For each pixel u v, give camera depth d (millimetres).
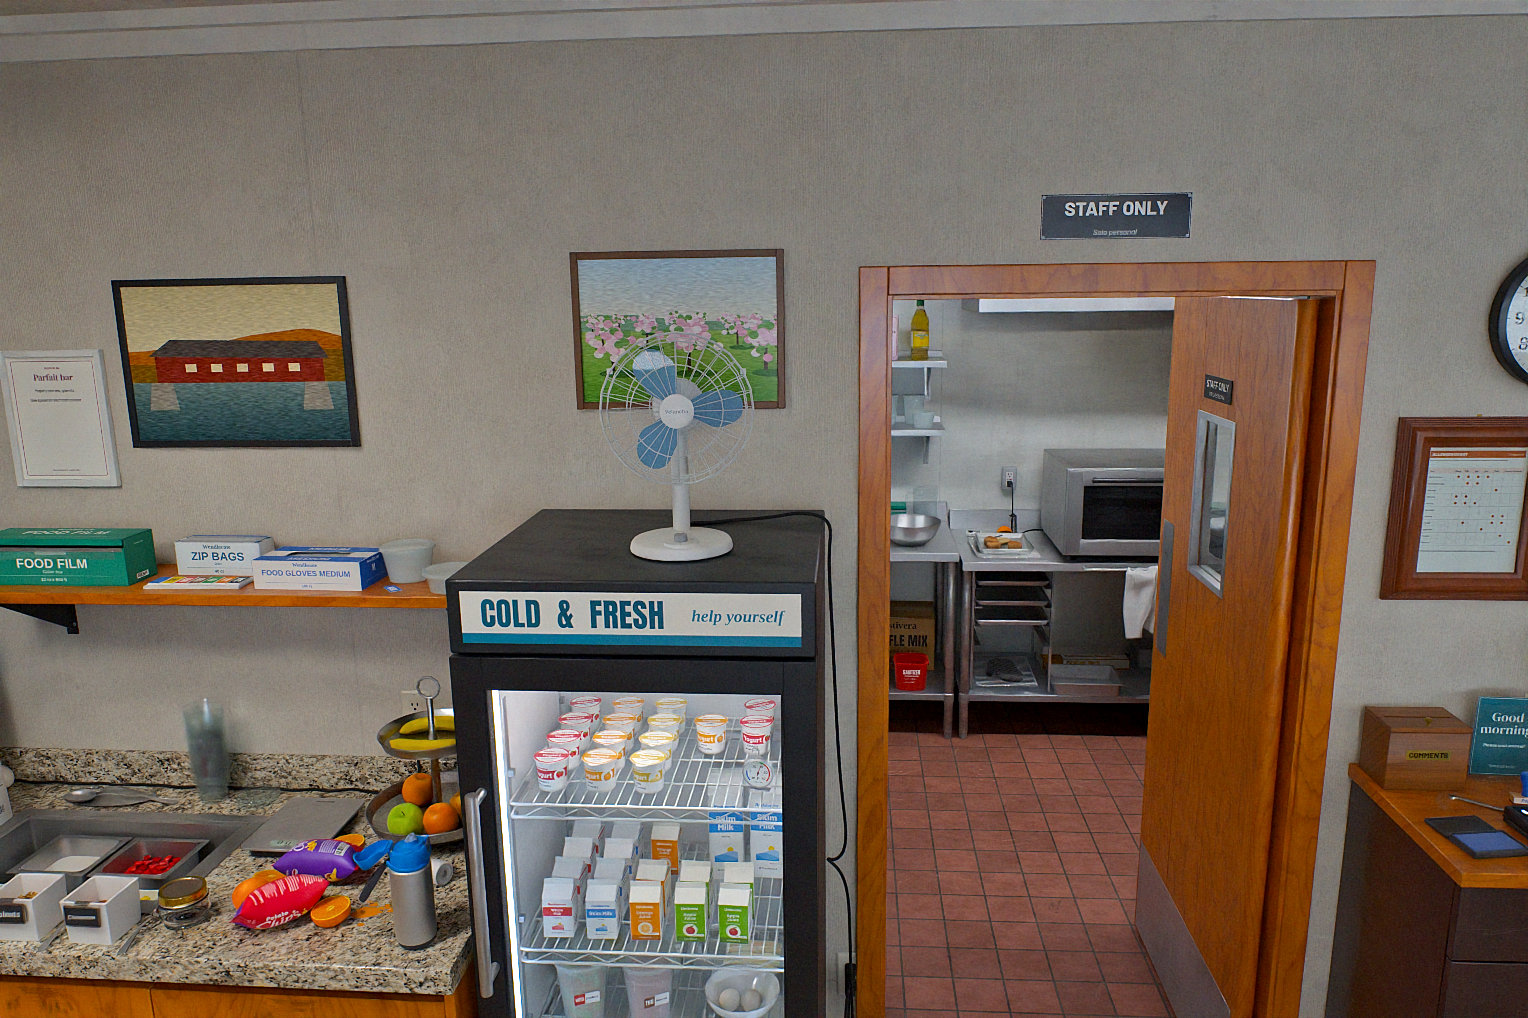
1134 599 4627
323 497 2406
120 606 2500
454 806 2272
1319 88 2076
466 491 2378
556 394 2317
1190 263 2150
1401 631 2285
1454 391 2175
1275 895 2448
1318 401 2232
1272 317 2347
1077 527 4625
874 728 2406
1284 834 2399
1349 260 2126
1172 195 2135
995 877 3781
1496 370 2160
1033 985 3194
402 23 2164
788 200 2196
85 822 2392
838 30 2105
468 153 2225
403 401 2346
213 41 2199
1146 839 3334
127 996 1940
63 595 2231
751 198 2201
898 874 3811
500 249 2261
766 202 2201
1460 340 2153
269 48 2193
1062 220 2161
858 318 2235
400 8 2132
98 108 2263
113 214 2308
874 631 2359
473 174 2233
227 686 2522
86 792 2506
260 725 2537
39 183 2306
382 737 2280
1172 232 2150
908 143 2156
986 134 2141
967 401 5242
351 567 2210
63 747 2591
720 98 2165
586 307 2264
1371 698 2320
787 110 2160
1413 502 2191
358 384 2346
